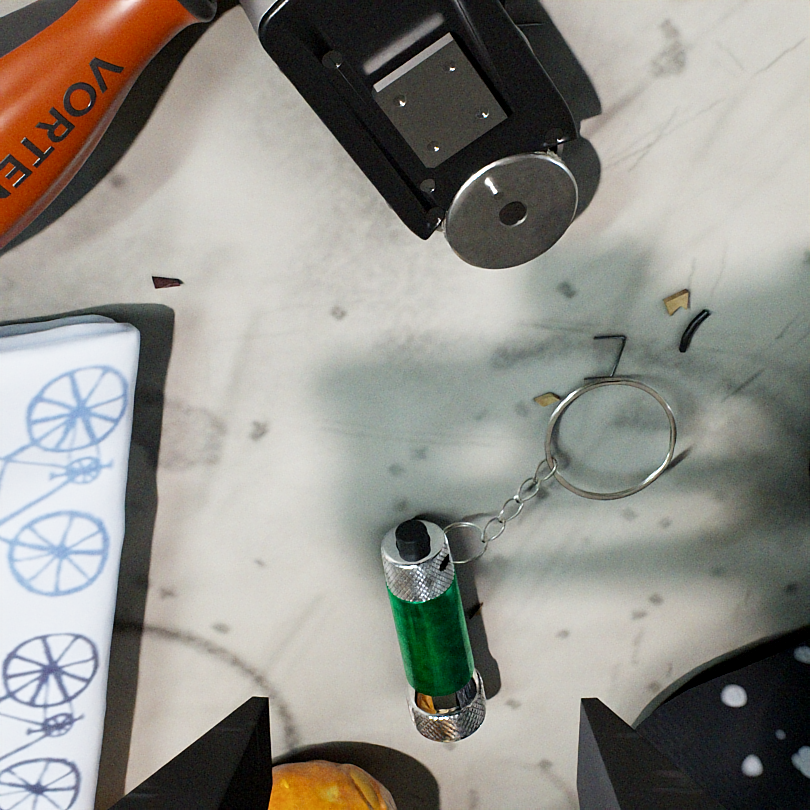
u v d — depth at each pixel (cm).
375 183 32.6
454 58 31.1
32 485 34.5
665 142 37.0
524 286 38.0
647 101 36.2
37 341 32.8
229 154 33.5
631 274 38.9
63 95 28.9
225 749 17.8
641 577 45.1
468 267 37.2
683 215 38.4
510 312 38.3
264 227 34.8
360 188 35.0
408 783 46.8
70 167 29.8
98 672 37.8
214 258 34.8
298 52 30.5
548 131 33.1
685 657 47.7
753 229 39.3
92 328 33.2
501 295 37.9
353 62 30.9
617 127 36.3
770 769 45.8
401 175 32.7
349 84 31.2
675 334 40.4
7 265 33.3
